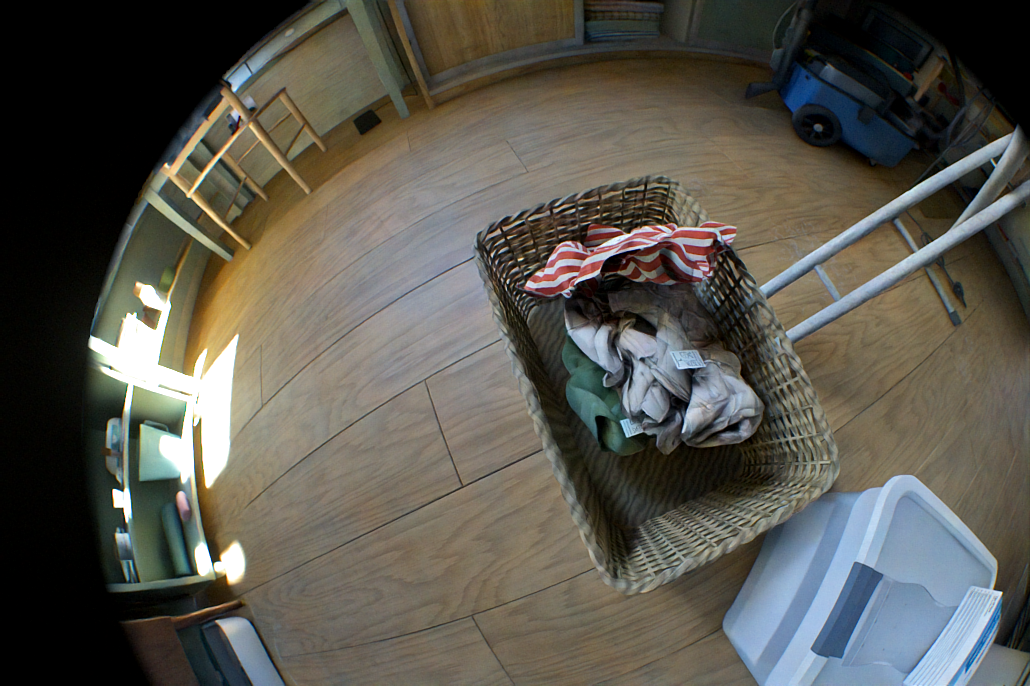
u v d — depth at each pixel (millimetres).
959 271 561
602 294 347
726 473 461
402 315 500
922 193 196
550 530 454
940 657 168
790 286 513
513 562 447
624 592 257
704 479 460
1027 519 432
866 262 532
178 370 472
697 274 220
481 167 554
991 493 455
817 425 477
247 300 522
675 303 315
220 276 552
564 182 543
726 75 668
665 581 259
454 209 535
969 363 507
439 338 493
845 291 517
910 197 213
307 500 452
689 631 433
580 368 372
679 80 639
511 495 460
